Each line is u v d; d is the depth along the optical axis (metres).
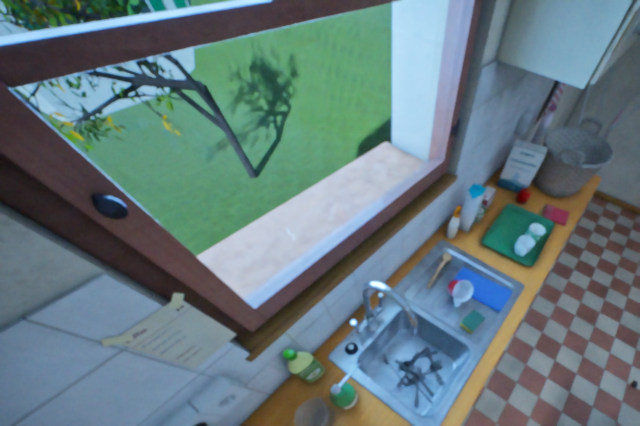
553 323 2.024
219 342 0.467
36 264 0.238
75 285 0.268
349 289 0.774
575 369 1.842
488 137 1.006
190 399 0.489
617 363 1.891
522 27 0.638
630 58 2.082
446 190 0.962
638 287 2.283
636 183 2.642
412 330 0.643
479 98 0.756
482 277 1.032
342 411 0.742
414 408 0.925
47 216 0.258
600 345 1.956
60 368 0.293
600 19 0.560
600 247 2.508
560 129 1.310
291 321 0.614
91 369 0.320
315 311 0.685
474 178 1.161
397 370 0.985
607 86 2.269
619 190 2.770
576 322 2.045
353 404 0.712
